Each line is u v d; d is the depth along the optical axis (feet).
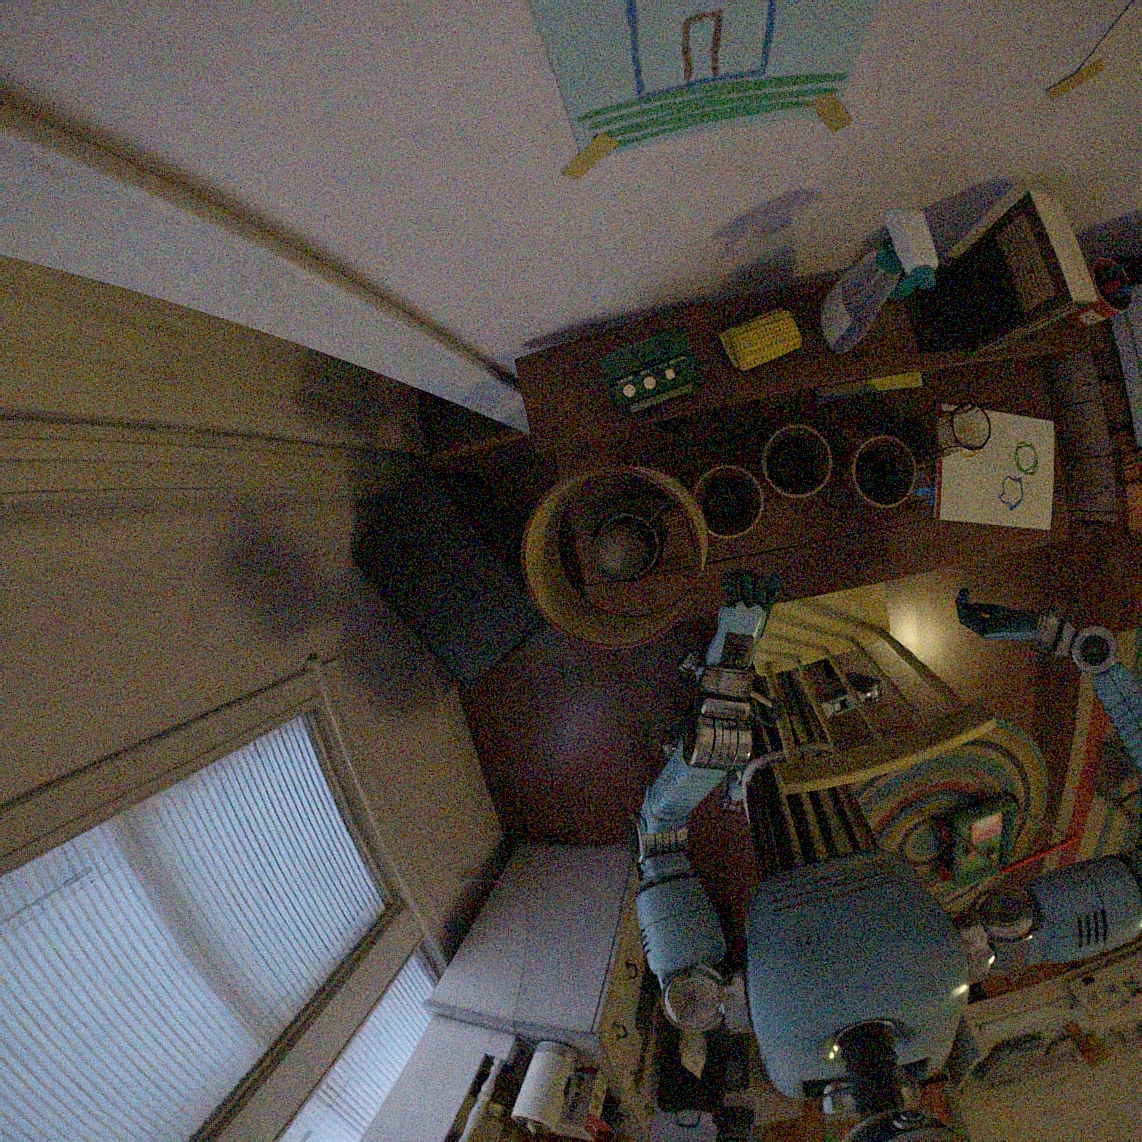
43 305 1.301
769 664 3.312
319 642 3.843
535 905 4.668
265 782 2.919
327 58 0.426
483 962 3.813
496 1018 3.023
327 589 4.081
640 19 0.465
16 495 1.309
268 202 0.708
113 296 1.725
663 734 5.193
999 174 0.782
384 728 4.429
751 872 5.109
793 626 3.256
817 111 0.685
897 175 0.897
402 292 1.293
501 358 2.091
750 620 1.512
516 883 5.138
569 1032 2.793
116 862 1.611
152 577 2.353
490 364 2.134
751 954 1.402
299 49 0.387
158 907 1.729
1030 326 1.018
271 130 0.528
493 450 5.295
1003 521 1.893
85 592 1.858
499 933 4.251
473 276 1.316
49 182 0.329
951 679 4.109
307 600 3.801
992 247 1.007
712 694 1.529
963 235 1.187
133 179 0.438
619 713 5.311
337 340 1.387
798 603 3.223
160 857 1.888
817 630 3.204
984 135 0.640
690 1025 1.260
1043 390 1.709
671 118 0.736
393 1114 2.012
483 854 5.527
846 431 2.144
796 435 2.035
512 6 0.418
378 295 1.265
